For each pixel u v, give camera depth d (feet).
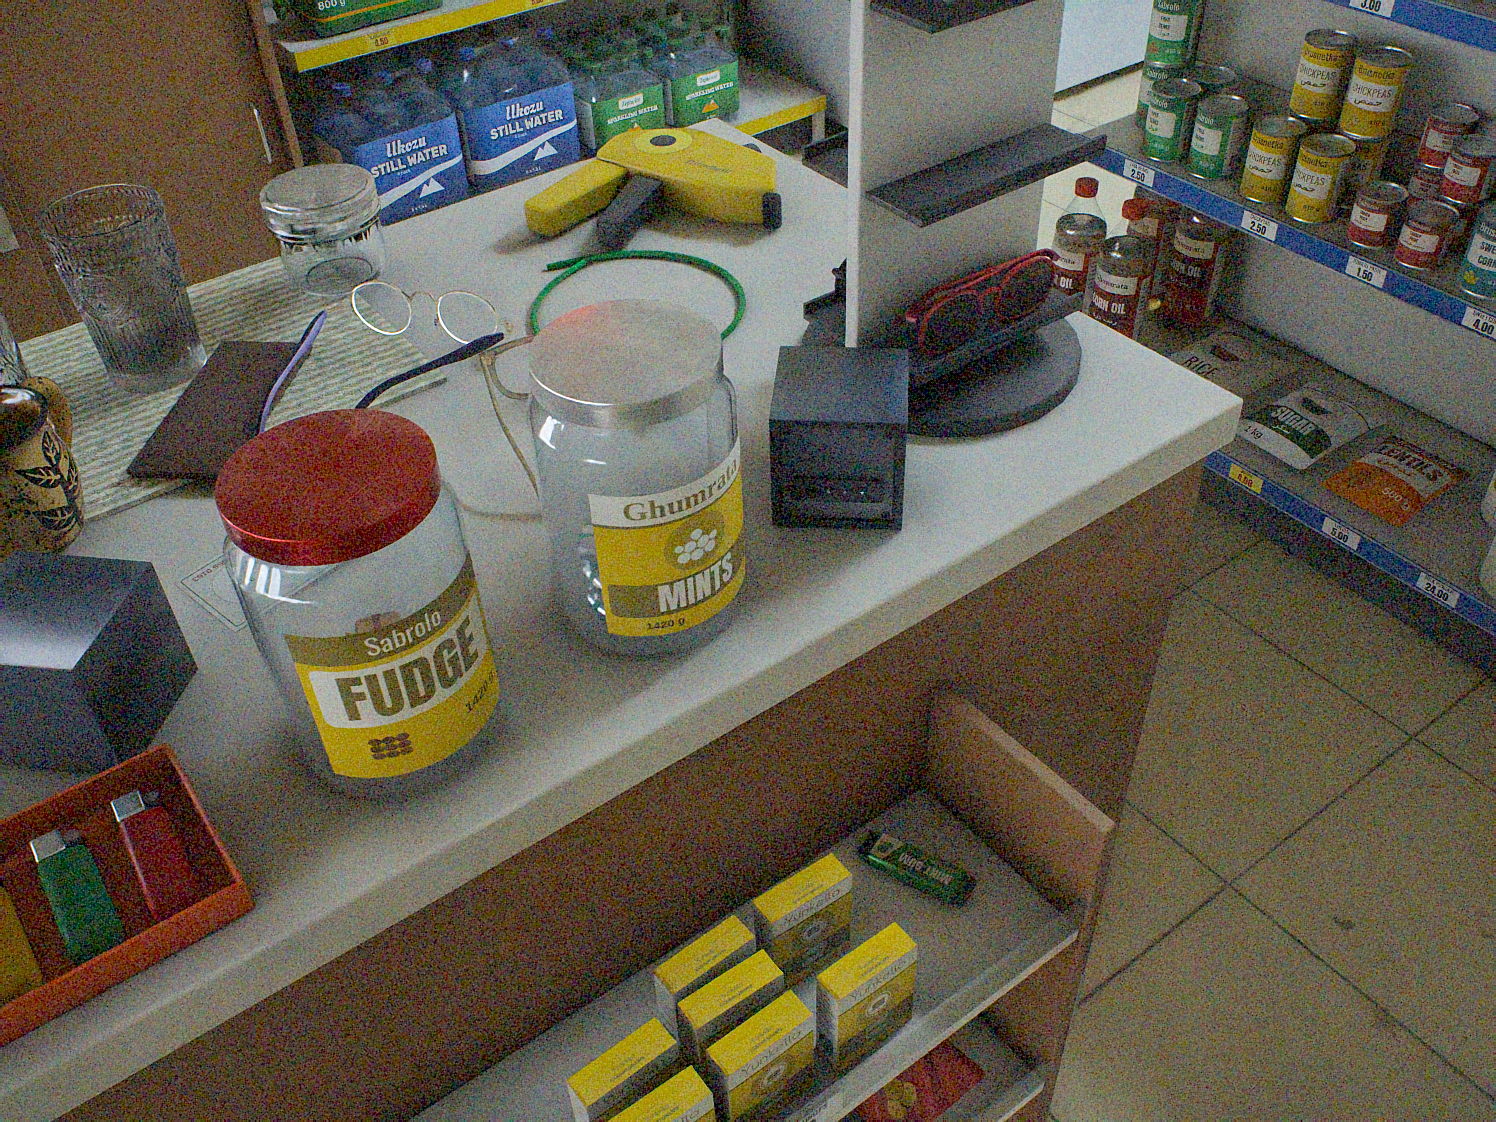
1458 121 6.219
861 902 2.895
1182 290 7.750
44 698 2.161
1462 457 6.980
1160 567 3.290
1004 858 2.967
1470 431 7.096
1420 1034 5.067
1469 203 6.090
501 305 3.429
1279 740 6.178
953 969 2.766
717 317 3.349
